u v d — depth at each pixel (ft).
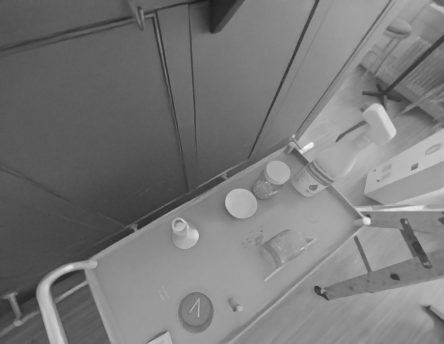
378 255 3.972
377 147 5.184
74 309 3.276
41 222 1.788
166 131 1.728
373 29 2.272
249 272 1.342
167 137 1.806
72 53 0.896
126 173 1.909
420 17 5.026
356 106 5.804
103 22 0.866
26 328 3.129
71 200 1.754
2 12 0.675
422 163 3.349
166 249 1.371
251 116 2.393
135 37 0.987
